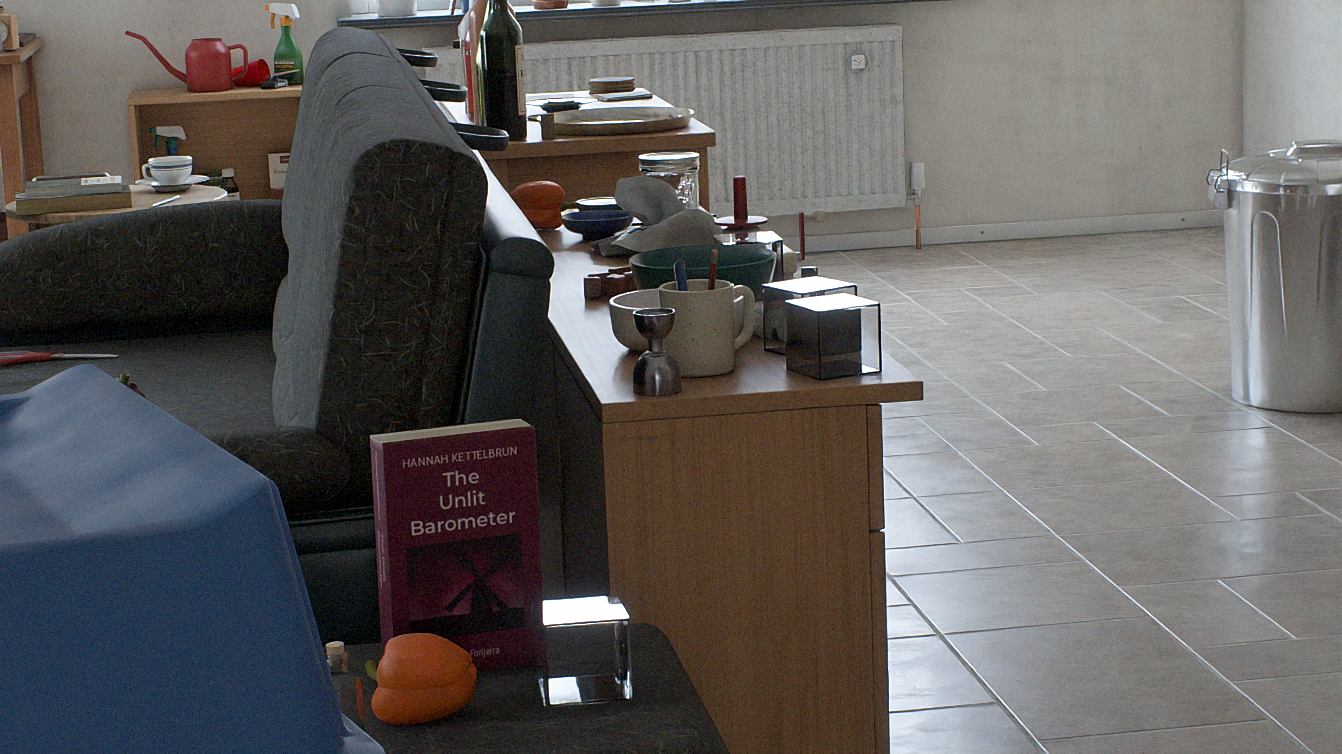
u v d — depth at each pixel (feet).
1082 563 14.100
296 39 24.007
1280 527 14.659
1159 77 25.326
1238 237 17.525
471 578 7.905
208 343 14.351
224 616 4.641
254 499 4.667
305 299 9.426
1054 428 17.306
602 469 9.009
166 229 14.385
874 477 9.105
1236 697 11.840
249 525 4.660
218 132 23.992
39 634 4.500
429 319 8.689
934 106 25.042
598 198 13.371
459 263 8.671
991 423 17.526
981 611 13.307
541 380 11.149
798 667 9.193
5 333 14.389
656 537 9.022
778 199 24.613
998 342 20.297
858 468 9.085
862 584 9.169
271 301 14.521
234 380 13.282
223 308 14.493
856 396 9.033
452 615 7.901
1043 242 25.123
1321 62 23.525
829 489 9.083
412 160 8.581
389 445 7.735
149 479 4.964
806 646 9.182
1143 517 14.988
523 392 8.760
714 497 9.026
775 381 9.144
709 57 24.270
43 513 5.013
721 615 9.112
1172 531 14.666
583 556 9.934
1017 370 19.218
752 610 9.126
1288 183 17.093
